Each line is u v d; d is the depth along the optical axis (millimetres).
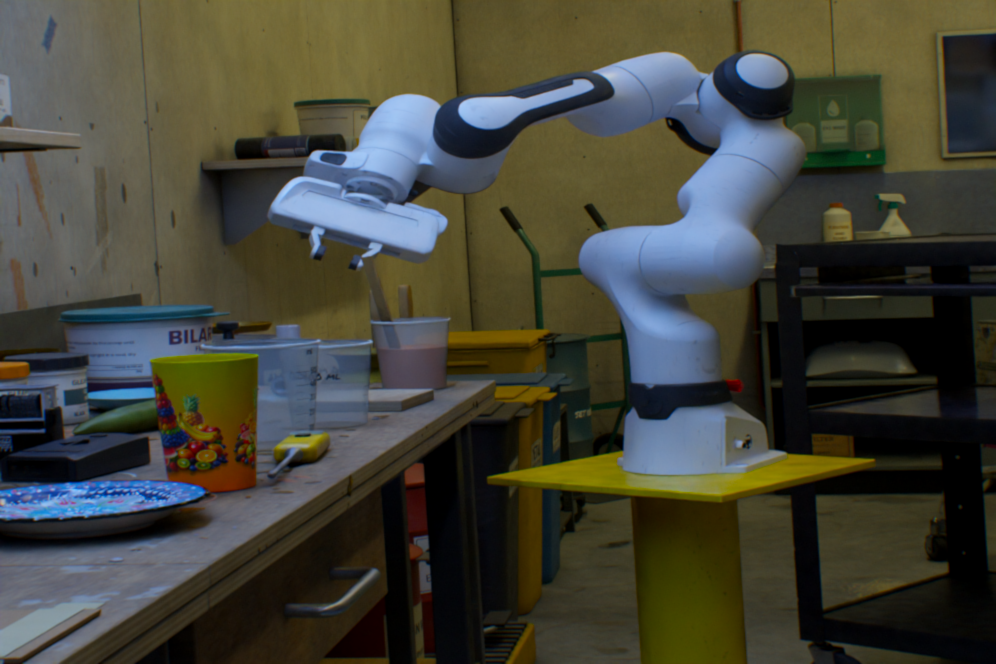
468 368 5097
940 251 3305
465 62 6608
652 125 6527
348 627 1632
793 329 3511
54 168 2876
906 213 6416
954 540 3942
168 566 1158
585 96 2440
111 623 1000
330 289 4586
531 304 6616
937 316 3919
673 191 6528
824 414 3484
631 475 2401
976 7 6357
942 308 3932
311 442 1628
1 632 970
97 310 2331
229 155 3798
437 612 2302
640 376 2420
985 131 6356
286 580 1443
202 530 1288
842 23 6421
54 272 2852
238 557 1223
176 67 3491
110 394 2185
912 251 3341
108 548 1231
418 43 5933
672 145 6521
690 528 2393
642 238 2419
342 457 1648
